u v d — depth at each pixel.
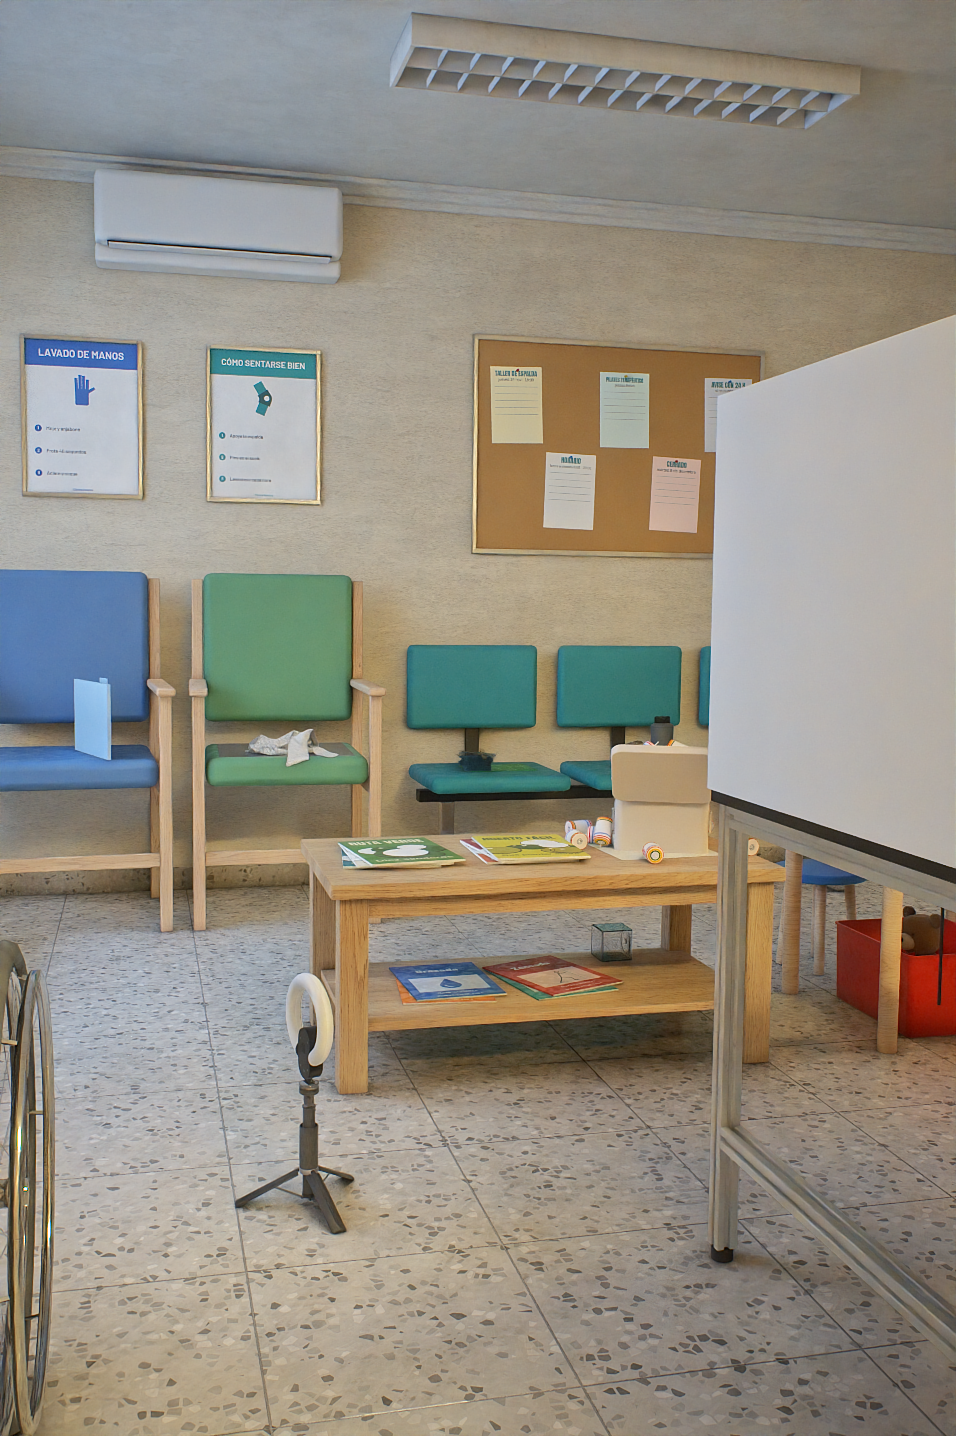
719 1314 1.940
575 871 2.902
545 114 4.014
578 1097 2.789
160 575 4.644
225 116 4.062
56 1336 1.862
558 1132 2.603
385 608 4.841
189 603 4.675
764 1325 1.912
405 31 3.403
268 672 4.592
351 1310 1.939
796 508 1.784
